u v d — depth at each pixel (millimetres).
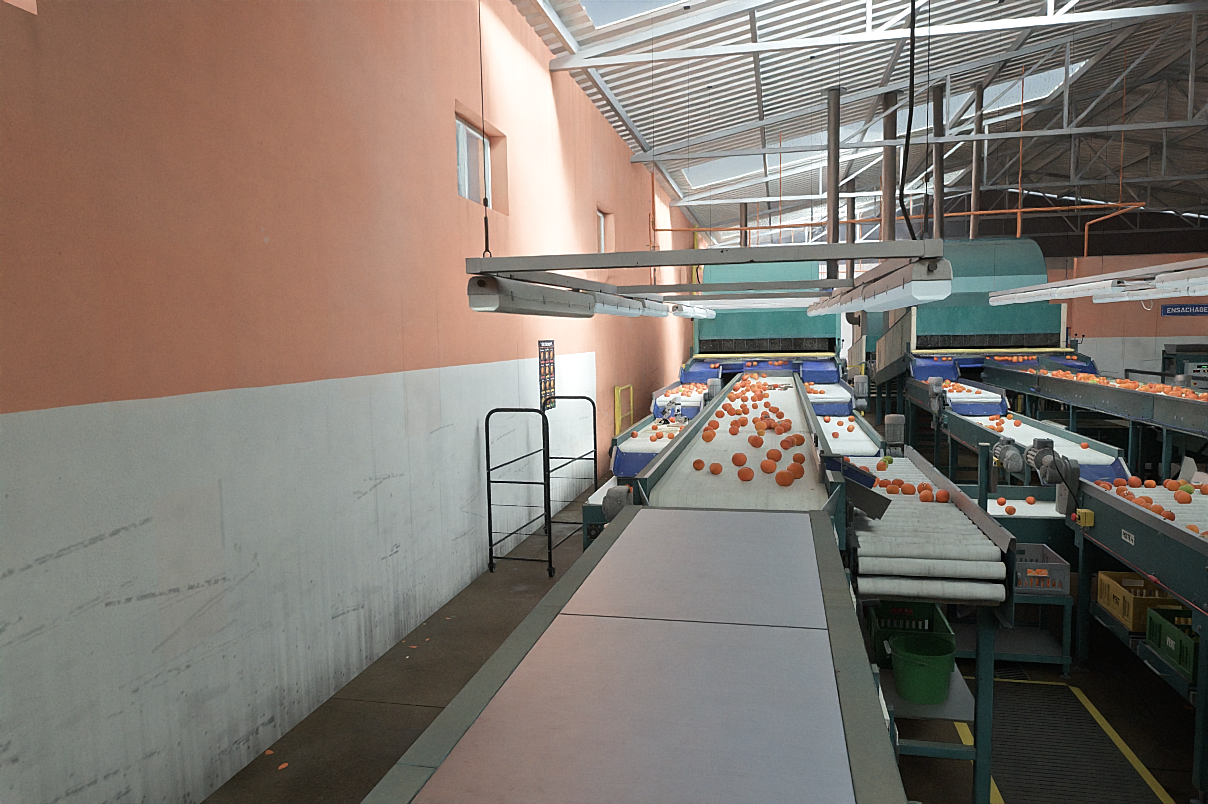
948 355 10916
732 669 1088
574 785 814
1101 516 3843
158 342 2909
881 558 2644
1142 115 16965
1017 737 3495
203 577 3138
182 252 3025
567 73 8499
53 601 2490
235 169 3319
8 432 2344
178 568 3008
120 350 2742
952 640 3218
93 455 2634
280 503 3622
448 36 5448
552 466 7960
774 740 897
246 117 3387
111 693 2707
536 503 7438
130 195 2783
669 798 788
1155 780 3158
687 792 798
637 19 7621
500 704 997
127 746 2774
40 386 2445
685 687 1035
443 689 4094
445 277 5406
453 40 5532
